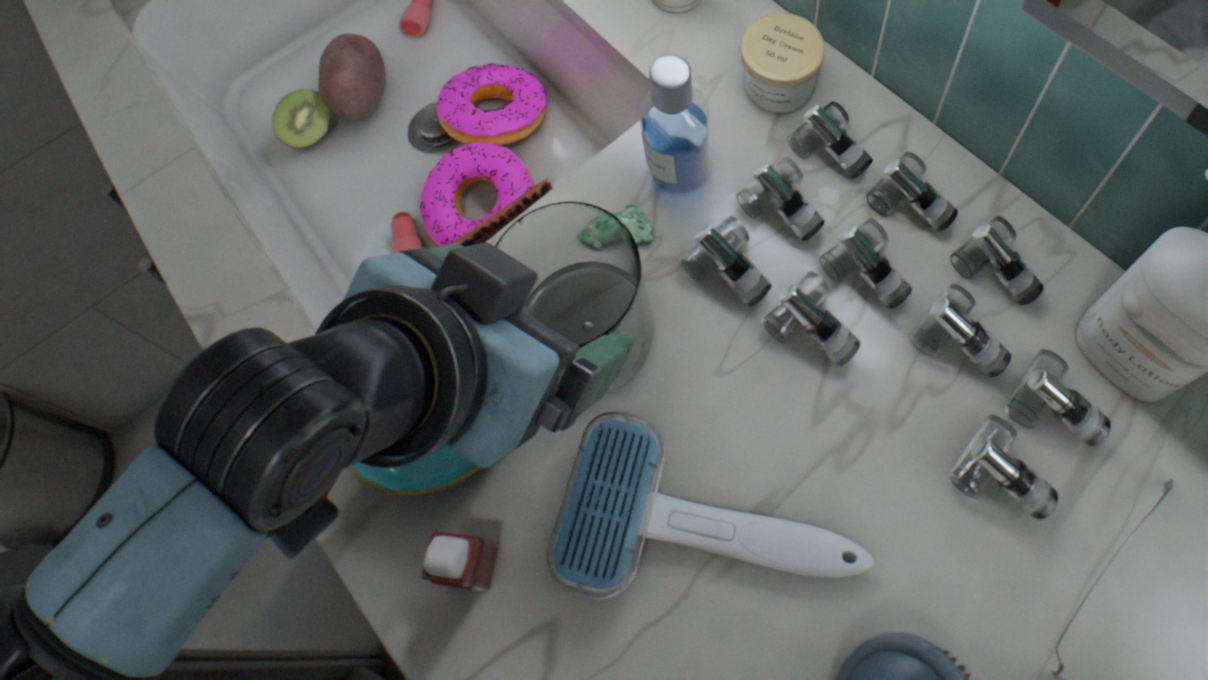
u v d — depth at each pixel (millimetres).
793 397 525
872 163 638
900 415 520
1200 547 472
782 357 541
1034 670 430
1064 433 515
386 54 876
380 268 348
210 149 678
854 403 524
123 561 203
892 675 377
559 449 497
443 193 733
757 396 524
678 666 426
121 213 1011
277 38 860
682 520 462
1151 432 517
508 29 872
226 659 724
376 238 744
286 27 862
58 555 205
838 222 606
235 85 836
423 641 425
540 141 819
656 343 543
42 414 1069
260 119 816
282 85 843
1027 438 513
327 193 769
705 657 430
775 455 502
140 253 1068
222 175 653
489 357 332
